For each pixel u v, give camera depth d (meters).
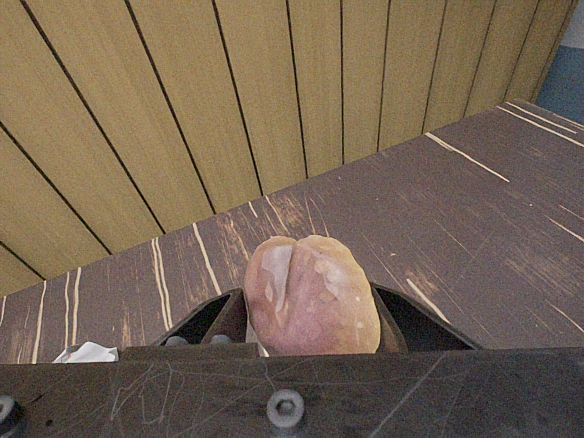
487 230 0.396
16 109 0.398
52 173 0.462
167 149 0.508
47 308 0.403
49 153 0.444
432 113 0.692
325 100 0.566
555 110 0.774
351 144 0.655
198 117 0.495
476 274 0.357
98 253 0.577
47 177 0.468
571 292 0.329
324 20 0.479
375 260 0.387
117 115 0.448
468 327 0.318
